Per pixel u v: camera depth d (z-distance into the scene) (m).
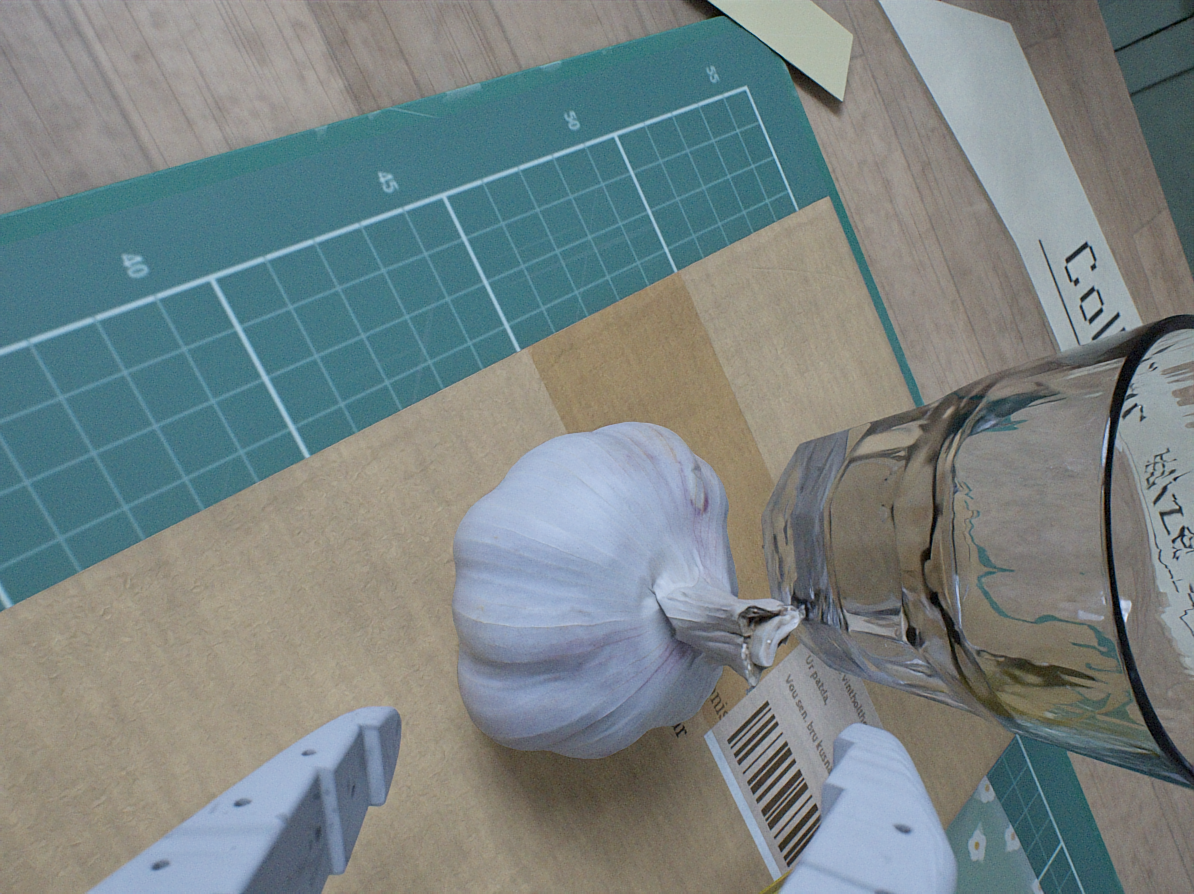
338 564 0.152
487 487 0.170
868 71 0.266
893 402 0.241
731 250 0.214
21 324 0.134
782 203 0.232
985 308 0.285
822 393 0.226
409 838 0.153
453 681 0.161
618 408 0.189
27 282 0.135
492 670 0.136
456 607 0.142
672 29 0.218
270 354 0.154
